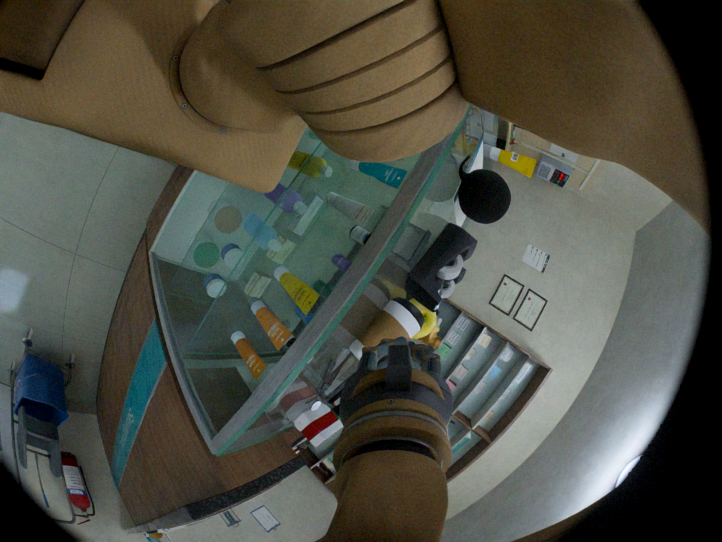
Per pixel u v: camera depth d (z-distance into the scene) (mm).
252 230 587
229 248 605
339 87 59
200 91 111
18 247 402
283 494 1111
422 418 75
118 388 548
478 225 1893
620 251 857
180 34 120
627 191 694
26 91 50
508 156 405
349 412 107
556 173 1307
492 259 1713
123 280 867
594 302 952
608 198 953
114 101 114
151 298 537
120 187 720
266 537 594
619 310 714
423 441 64
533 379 1058
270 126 137
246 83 103
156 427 338
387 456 57
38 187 435
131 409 431
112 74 102
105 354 775
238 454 279
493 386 1269
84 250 678
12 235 368
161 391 368
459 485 927
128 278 771
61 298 623
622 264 812
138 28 95
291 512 931
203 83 103
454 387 1351
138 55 108
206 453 244
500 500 508
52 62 57
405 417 76
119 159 672
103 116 114
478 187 274
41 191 452
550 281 1312
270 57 54
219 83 103
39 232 484
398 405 85
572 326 1037
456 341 1505
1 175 266
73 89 84
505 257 1645
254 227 586
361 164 463
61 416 391
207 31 81
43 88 62
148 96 131
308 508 1026
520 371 1072
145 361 445
